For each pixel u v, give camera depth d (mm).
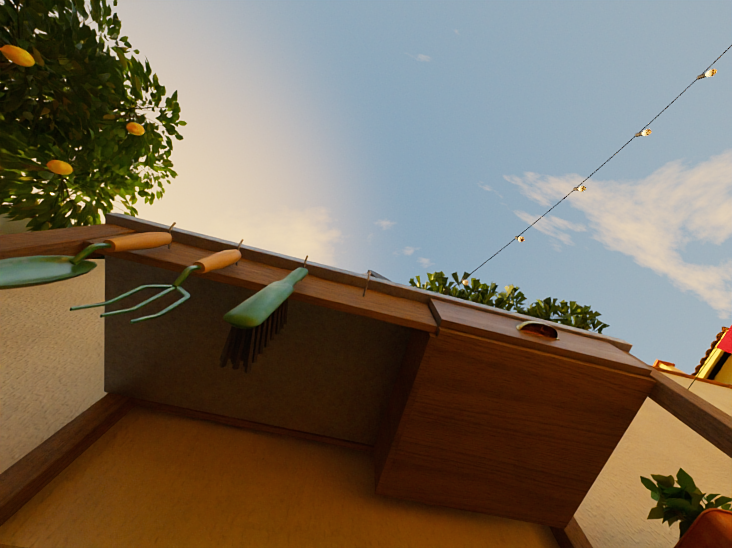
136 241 470
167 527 558
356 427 771
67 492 568
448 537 675
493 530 718
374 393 741
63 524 523
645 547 783
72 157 1630
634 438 1266
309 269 646
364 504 696
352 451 827
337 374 724
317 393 739
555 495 668
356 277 653
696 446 1337
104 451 656
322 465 763
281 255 650
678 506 654
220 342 694
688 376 2249
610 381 582
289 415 756
